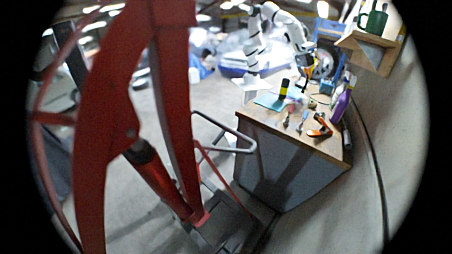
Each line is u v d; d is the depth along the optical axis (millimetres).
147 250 612
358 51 589
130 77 158
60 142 854
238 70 3486
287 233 522
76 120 111
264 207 961
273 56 4049
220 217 899
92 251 152
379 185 177
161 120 278
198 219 696
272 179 708
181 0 149
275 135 540
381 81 295
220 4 9350
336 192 352
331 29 931
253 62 1010
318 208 410
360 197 215
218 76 4173
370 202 171
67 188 773
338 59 1110
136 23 127
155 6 128
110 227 675
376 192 172
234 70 3534
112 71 133
